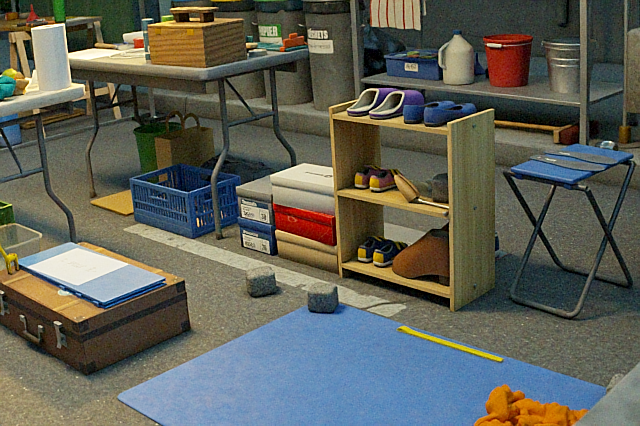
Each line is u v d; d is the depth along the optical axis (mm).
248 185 3435
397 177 2865
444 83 4757
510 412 2104
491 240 2899
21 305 2730
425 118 2680
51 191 3207
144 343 2670
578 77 4292
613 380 2169
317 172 3255
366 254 3088
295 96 5540
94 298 2578
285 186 3220
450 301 2806
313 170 3285
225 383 2442
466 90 4544
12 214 3551
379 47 5630
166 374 2510
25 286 2758
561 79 4320
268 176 3539
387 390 2352
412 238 3464
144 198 3802
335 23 5081
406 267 2933
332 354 2572
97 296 2590
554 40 4465
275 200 3280
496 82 4583
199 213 3631
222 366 2540
